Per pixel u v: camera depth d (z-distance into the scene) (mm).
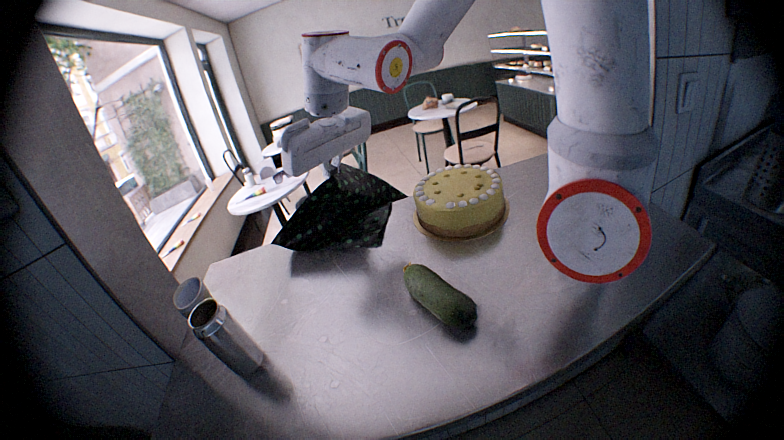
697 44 317
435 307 362
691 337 675
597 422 745
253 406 303
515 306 364
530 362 287
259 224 2971
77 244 250
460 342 343
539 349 297
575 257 240
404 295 438
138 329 342
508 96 3482
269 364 367
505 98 3564
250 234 2828
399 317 404
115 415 473
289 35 3877
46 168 215
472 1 325
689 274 297
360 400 300
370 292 461
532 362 286
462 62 4723
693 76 341
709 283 800
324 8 3785
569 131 204
